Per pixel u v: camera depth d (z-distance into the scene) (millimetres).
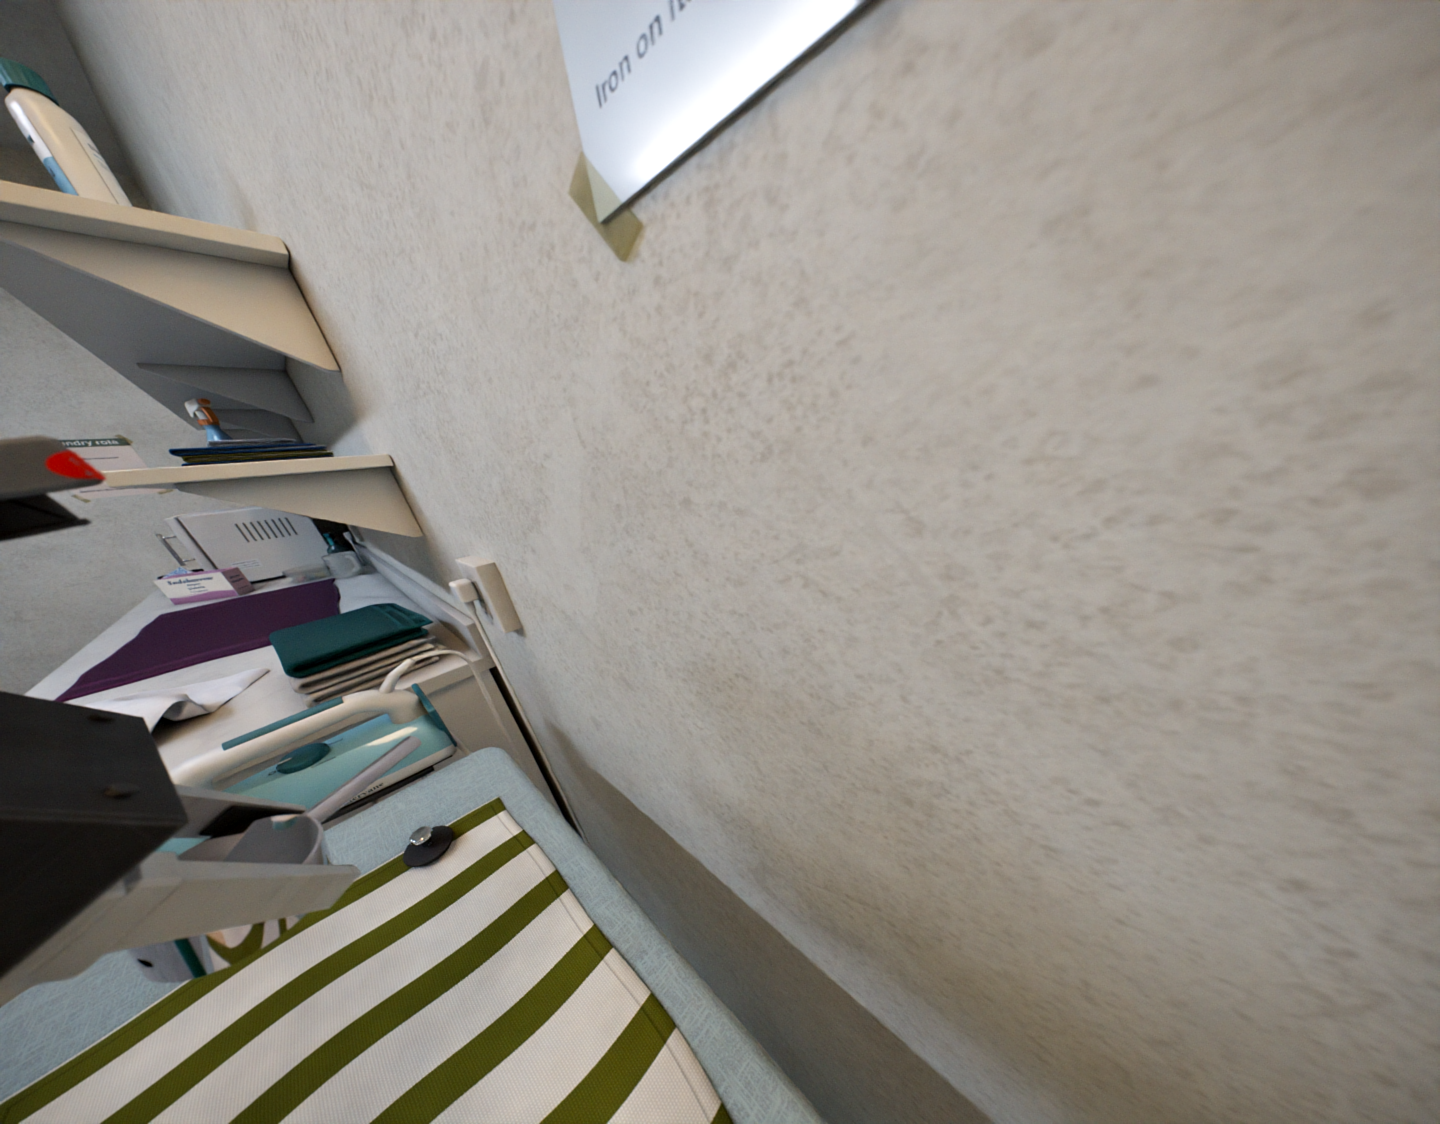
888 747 175
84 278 478
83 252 403
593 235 162
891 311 106
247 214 531
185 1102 229
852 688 174
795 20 92
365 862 364
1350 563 75
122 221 392
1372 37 56
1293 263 67
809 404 132
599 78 129
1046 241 83
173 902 111
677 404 171
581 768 637
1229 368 75
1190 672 97
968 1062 243
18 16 919
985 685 133
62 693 719
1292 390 72
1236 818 104
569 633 393
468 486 405
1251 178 66
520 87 154
